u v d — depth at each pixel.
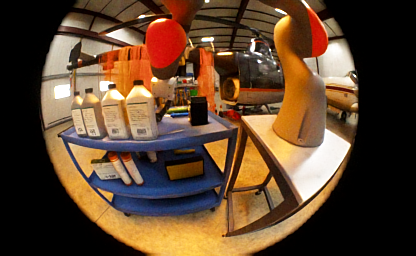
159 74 0.291
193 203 0.458
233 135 0.338
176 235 0.193
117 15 3.109
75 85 2.043
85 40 1.913
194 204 0.448
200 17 1.868
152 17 1.493
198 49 1.822
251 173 0.866
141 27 6.253
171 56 0.248
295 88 0.186
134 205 0.320
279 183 0.103
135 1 2.740
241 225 0.255
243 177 0.835
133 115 0.284
